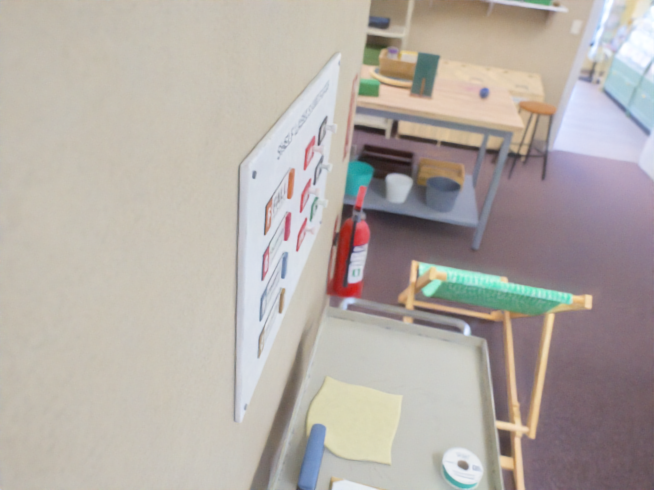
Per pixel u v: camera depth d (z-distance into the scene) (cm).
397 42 516.9
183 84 38.6
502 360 263.4
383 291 301.5
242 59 50.8
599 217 418.7
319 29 86.8
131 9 29.9
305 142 87.0
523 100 462.0
